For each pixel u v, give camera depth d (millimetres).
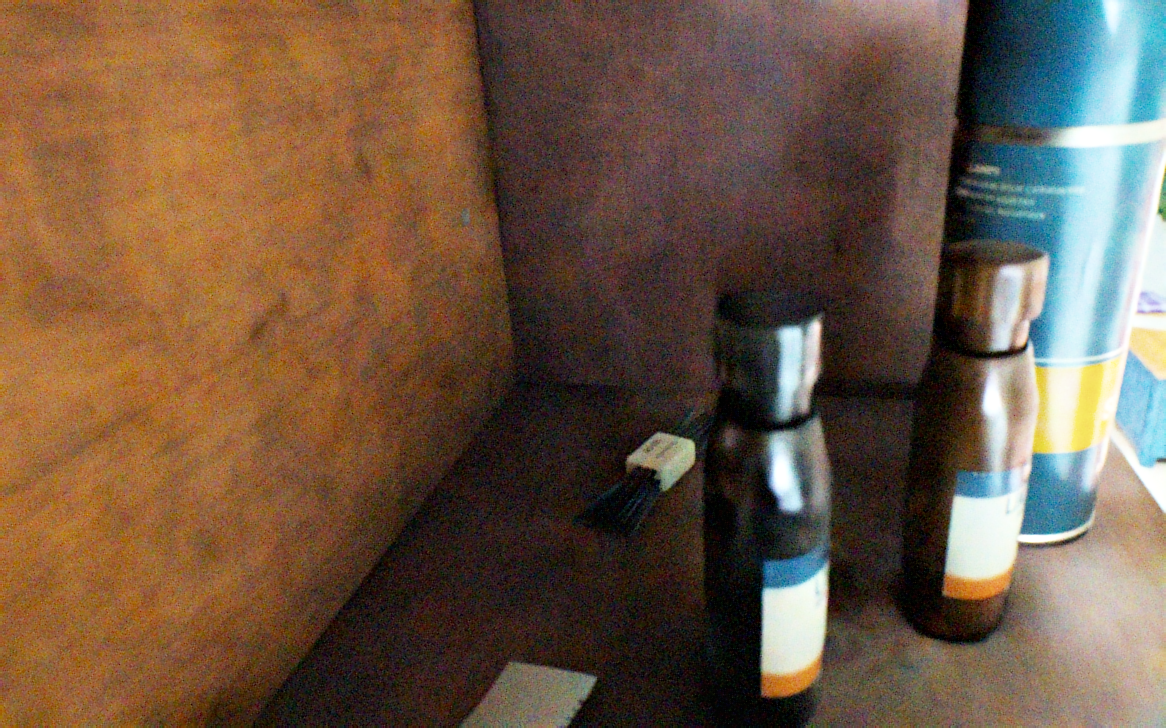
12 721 168
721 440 202
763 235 400
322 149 271
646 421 410
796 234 395
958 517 236
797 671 213
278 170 249
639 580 294
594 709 240
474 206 401
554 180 416
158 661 207
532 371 464
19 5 165
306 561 270
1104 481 332
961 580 243
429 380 357
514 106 407
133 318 196
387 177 315
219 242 224
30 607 171
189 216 213
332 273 279
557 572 302
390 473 325
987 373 221
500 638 271
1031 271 213
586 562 306
